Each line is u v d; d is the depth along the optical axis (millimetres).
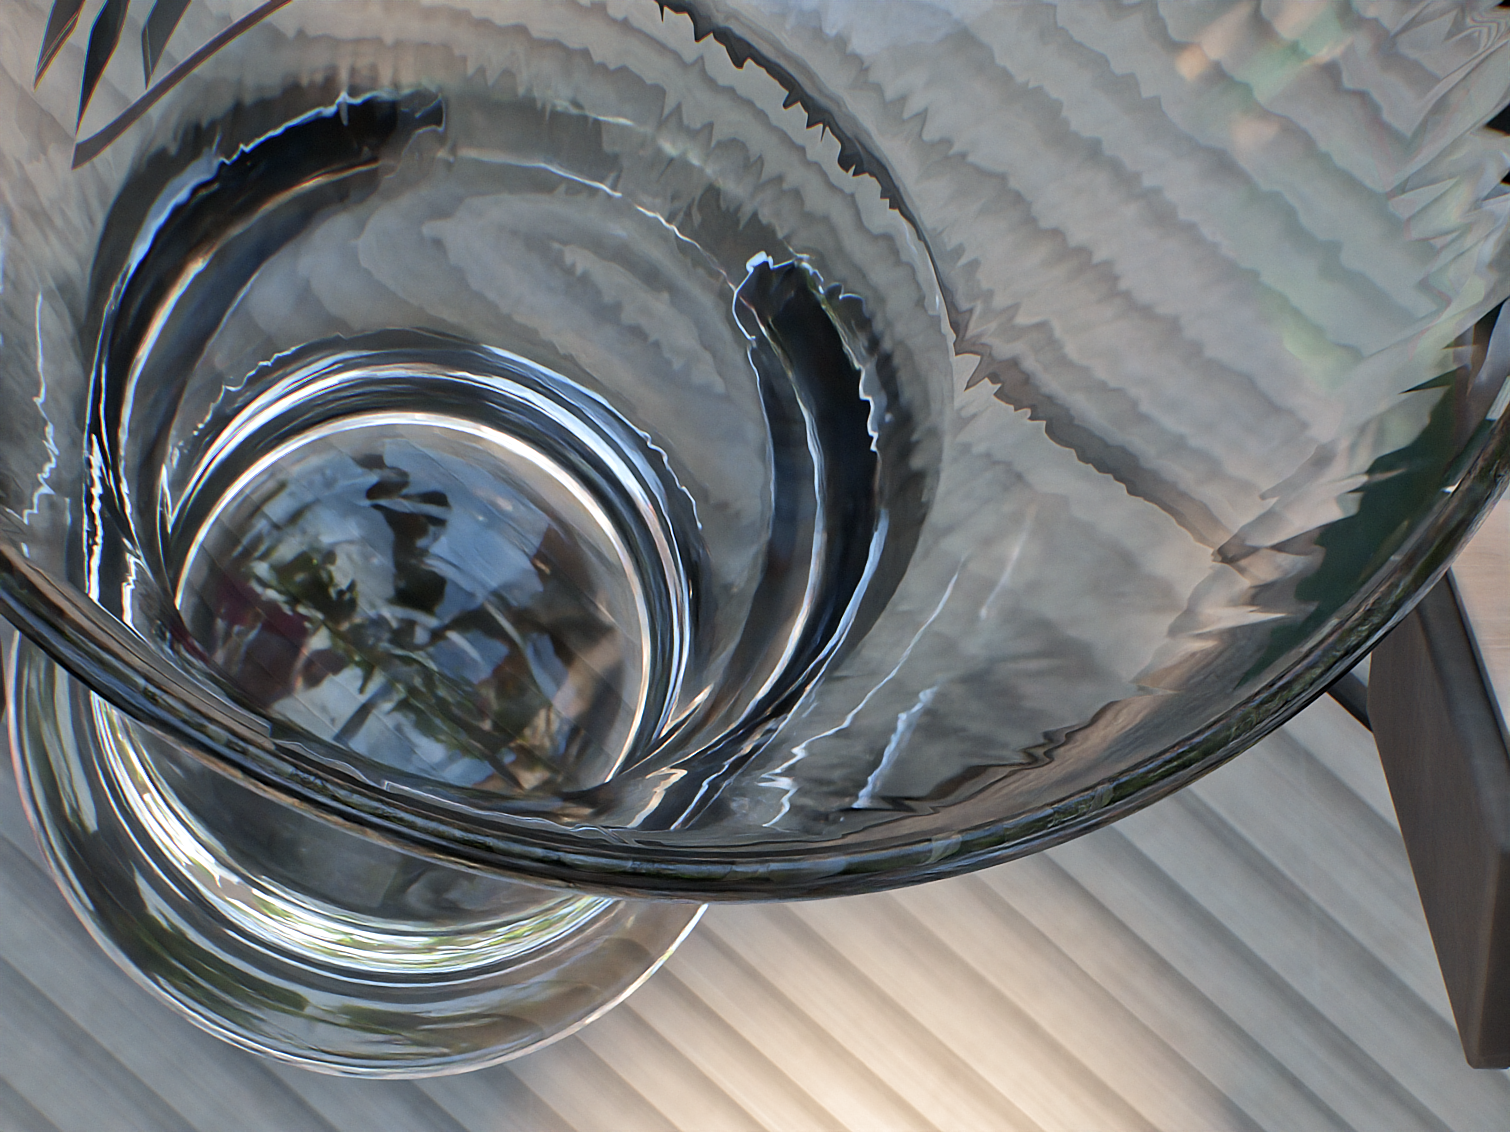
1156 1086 380
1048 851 381
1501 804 184
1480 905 183
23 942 364
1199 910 383
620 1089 372
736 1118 373
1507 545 204
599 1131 371
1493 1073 386
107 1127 363
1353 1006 385
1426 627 197
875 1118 375
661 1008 373
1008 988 379
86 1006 364
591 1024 372
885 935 378
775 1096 374
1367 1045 384
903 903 378
